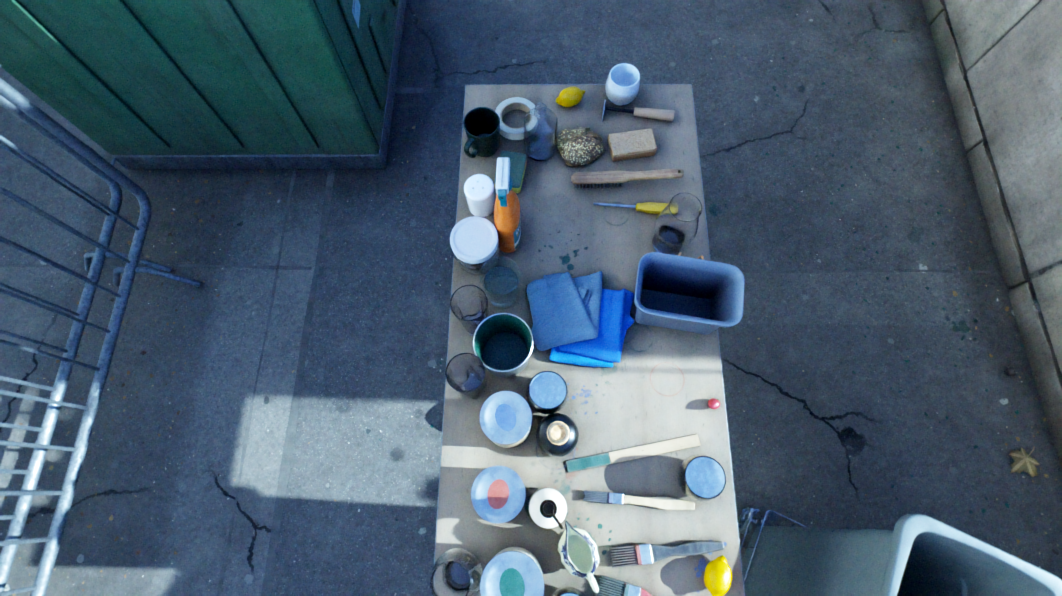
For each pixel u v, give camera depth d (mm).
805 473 1808
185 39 1610
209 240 2157
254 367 1979
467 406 1153
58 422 1931
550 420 1072
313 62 1688
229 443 1891
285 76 1747
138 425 1920
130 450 1892
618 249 1263
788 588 1280
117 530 1806
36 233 2189
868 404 1877
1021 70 1968
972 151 2166
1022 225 1954
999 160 2054
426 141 2283
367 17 1972
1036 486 1777
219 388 1956
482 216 1295
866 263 2049
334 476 1845
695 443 1111
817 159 2204
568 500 1086
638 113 1363
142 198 1987
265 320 2038
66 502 1676
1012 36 2009
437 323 2016
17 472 1661
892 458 1817
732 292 1097
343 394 1937
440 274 2081
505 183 1019
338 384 1950
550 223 1290
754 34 2425
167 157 2186
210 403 1939
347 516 1801
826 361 1930
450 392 1164
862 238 2084
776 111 2286
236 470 1860
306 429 1900
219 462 1870
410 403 1921
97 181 2263
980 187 2123
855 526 1751
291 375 1965
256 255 2129
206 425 1913
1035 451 1813
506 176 1025
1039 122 1896
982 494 1773
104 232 1981
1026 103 1947
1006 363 1911
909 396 1882
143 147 2125
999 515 1751
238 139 2065
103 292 2094
